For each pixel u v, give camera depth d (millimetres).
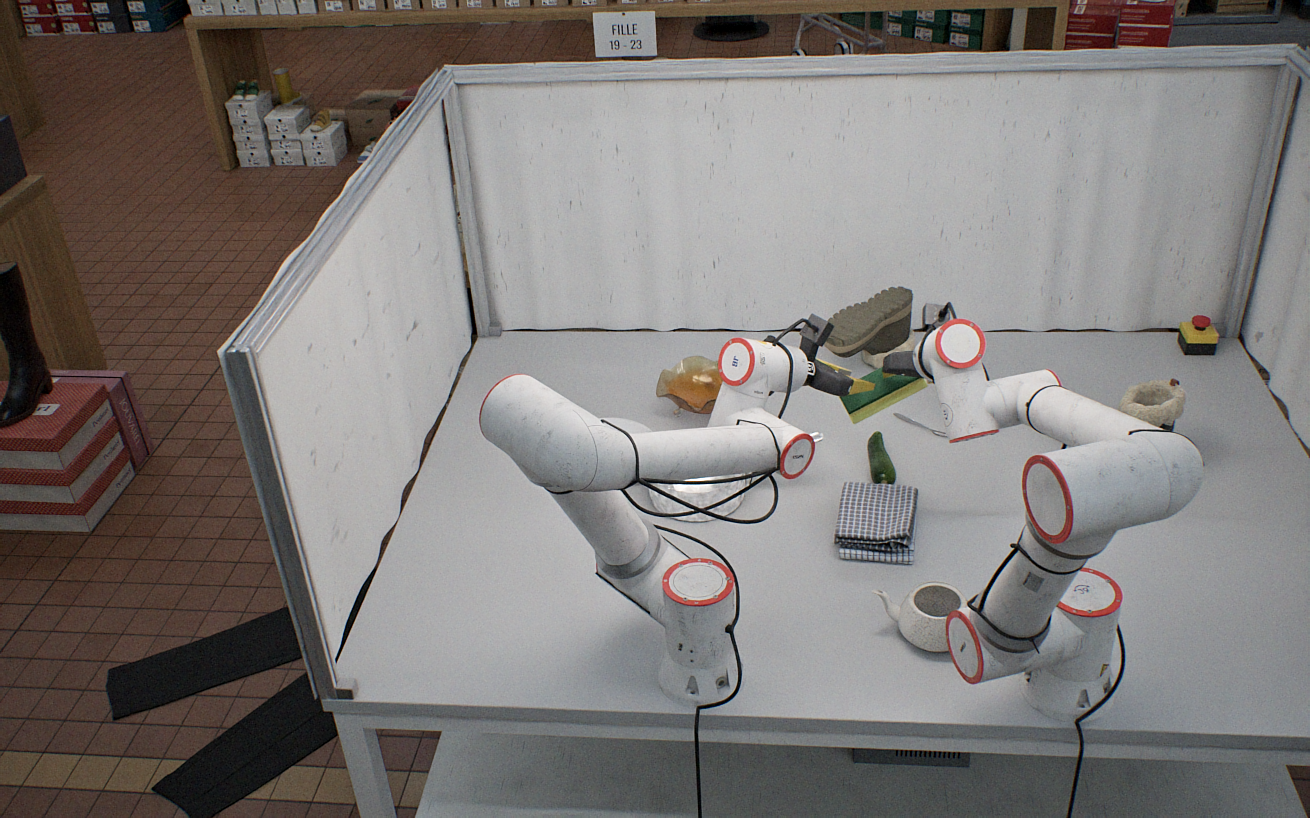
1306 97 2615
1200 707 2020
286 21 6146
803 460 2011
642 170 2954
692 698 2072
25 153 7048
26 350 3910
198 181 6530
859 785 2670
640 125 2894
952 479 2576
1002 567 1765
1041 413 1905
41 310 4458
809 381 2138
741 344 2033
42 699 3367
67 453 3880
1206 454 2599
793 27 8271
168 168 6716
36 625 3624
